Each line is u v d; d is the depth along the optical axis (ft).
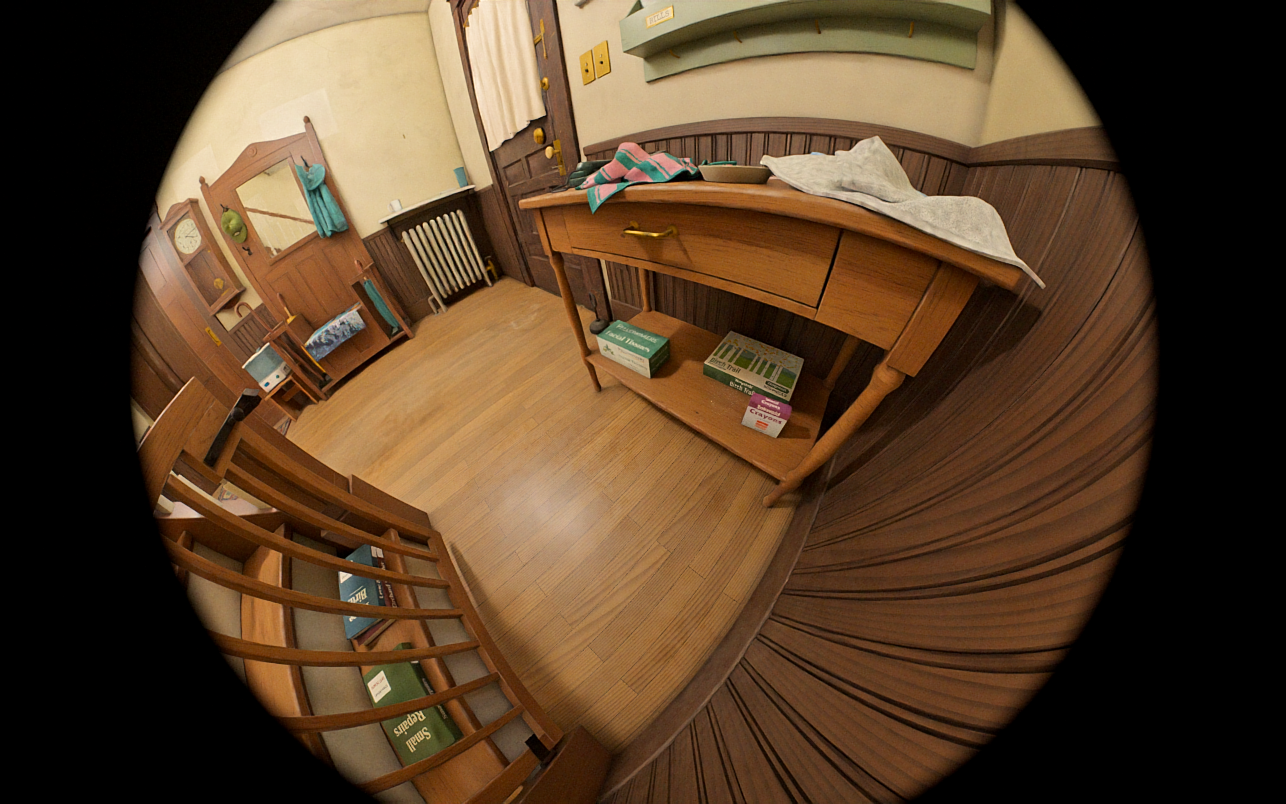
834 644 0.469
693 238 1.044
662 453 2.615
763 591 1.351
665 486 2.333
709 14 0.824
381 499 1.533
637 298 3.746
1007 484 0.245
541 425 3.020
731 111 1.459
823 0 0.457
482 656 0.976
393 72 2.468
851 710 0.205
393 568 1.161
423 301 6.079
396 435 2.961
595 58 1.669
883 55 0.575
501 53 2.075
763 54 0.995
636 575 1.729
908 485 0.683
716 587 1.588
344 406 3.548
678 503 2.190
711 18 0.845
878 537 0.683
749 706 0.495
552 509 2.213
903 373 0.700
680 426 2.852
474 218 6.267
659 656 1.220
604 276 4.046
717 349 2.498
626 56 1.531
